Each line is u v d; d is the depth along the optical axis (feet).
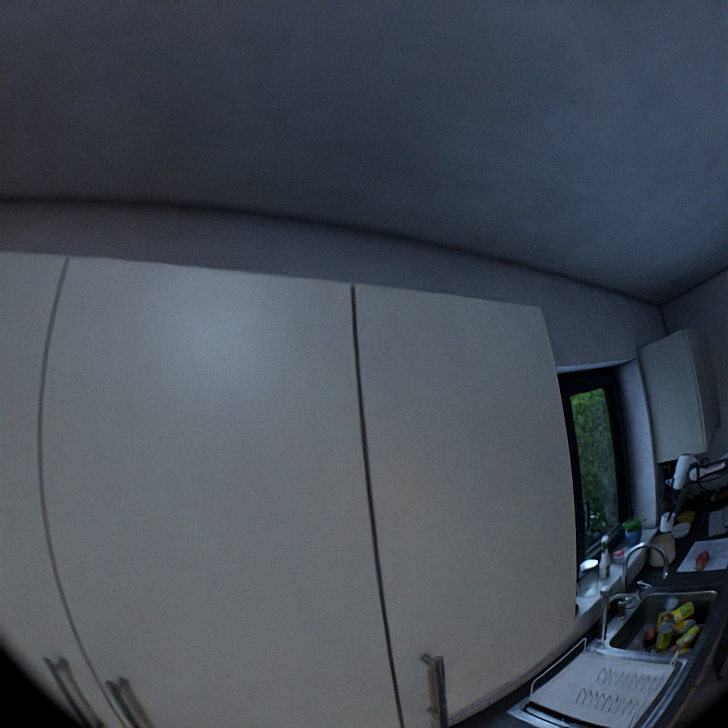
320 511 1.000
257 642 0.658
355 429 1.185
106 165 1.686
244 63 1.387
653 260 4.233
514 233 3.348
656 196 2.702
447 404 1.402
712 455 4.545
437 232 3.233
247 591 0.753
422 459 1.248
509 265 3.918
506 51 1.462
